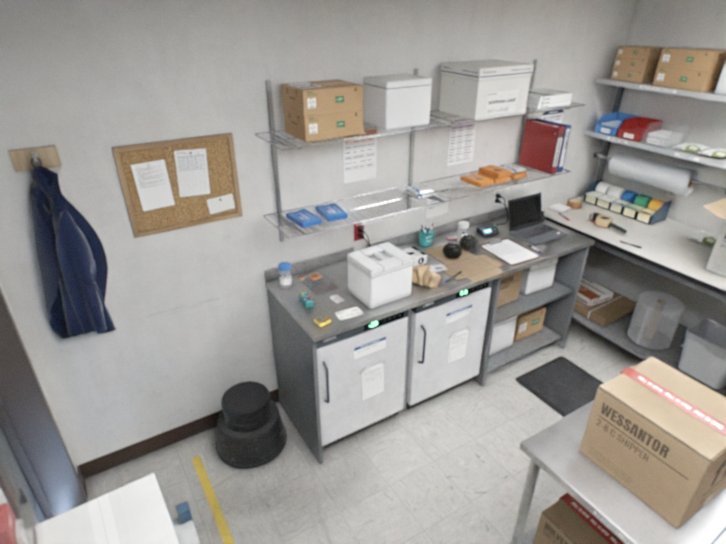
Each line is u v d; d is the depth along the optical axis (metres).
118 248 2.302
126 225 2.278
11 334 2.029
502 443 2.935
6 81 1.841
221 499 2.600
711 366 3.062
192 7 2.054
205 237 2.503
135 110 2.102
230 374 2.947
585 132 3.669
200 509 2.549
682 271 2.912
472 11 2.773
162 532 1.213
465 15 2.760
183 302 2.590
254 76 2.299
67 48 1.894
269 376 3.113
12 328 2.021
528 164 3.343
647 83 3.287
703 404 1.577
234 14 2.147
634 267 3.957
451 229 3.390
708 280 2.820
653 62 3.263
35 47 1.844
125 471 2.751
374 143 2.795
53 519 1.243
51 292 2.144
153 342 2.596
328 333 2.367
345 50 2.478
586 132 3.662
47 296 2.160
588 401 3.232
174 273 2.497
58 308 2.251
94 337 2.420
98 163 2.112
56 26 1.850
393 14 2.533
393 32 2.574
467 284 2.769
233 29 2.169
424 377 3.022
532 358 3.629
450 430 3.021
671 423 1.506
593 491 1.656
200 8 2.070
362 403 2.816
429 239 3.170
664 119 3.482
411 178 3.020
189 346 2.720
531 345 3.601
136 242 2.334
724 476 1.572
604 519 1.580
